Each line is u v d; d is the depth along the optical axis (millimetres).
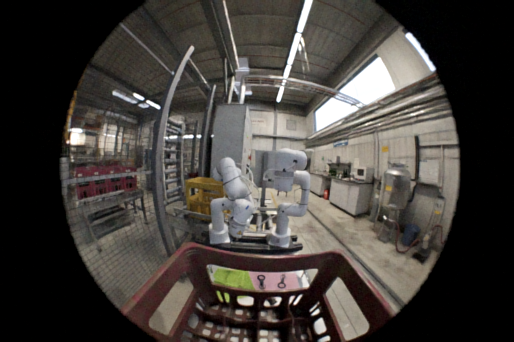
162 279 88
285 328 106
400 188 927
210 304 202
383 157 1793
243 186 515
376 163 2019
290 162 411
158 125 567
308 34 1910
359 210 2125
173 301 314
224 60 1764
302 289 209
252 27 1913
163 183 881
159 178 616
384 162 1760
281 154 420
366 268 643
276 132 7531
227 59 1806
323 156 5152
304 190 609
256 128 7537
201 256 209
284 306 202
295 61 3478
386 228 1256
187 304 110
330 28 1321
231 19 1487
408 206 872
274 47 2760
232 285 329
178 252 167
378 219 1690
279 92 5611
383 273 394
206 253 209
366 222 1782
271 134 7494
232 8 1027
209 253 209
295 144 7580
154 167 577
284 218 644
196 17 1032
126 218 1056
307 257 203
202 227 857
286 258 205
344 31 1174
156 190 584
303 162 399
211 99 1300
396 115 1147
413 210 706
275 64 3860
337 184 3052
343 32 1236
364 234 1379
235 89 6193
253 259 206
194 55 2887
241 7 1028
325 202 3550
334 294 495
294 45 2234
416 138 722
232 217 431
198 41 2183
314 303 173
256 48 2960
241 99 2011
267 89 6042
